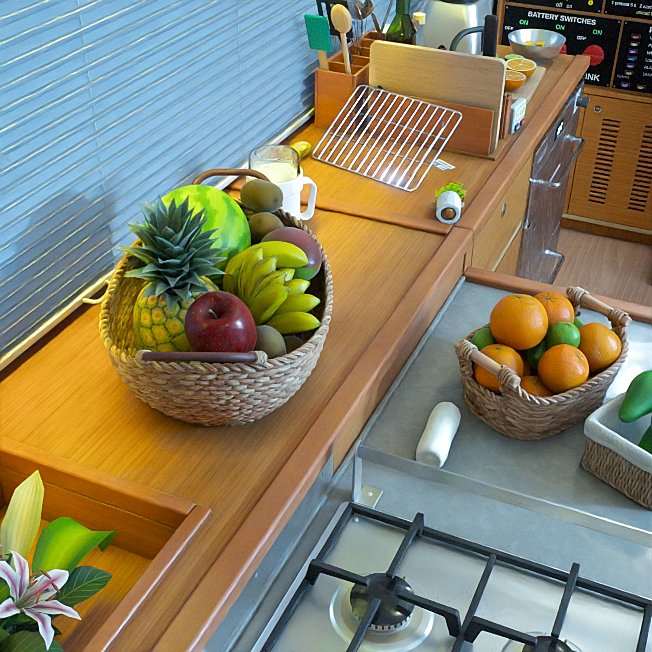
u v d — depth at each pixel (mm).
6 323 1347
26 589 979
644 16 3283
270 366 1125
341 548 1201
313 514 1243
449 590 1147
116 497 1168
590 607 1128
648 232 3671
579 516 1137
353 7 2024
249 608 1116
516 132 2109
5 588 991
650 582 1168
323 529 1235
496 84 1907
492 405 1372
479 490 1182
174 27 1565
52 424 1274
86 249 1480
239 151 1883
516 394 1321
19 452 1213
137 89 1503
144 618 1014
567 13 3383
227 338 1097
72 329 1459
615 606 1130
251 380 1129
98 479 1174
